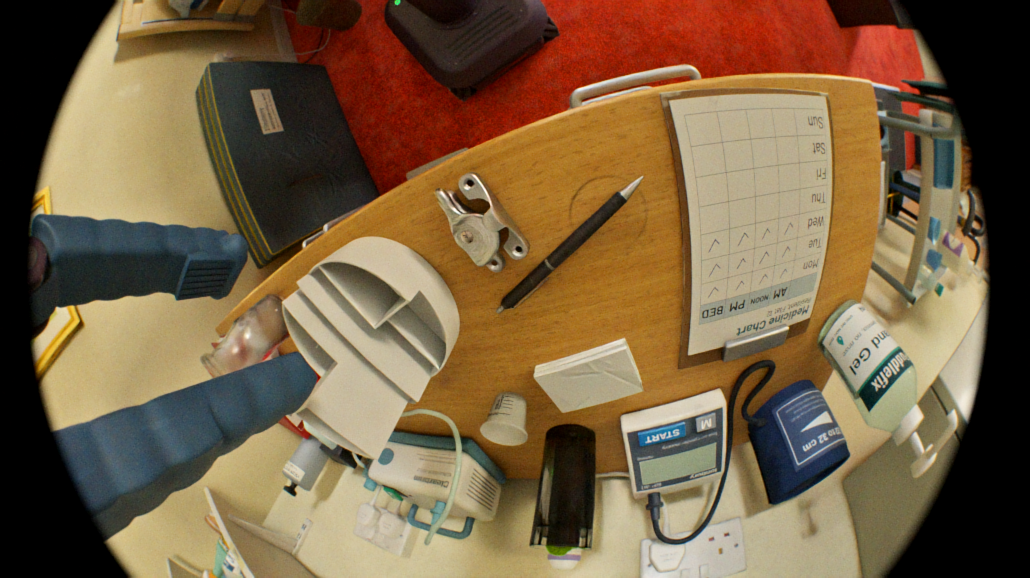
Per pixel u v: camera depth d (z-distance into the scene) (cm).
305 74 70.7
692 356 20.1
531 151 15.2
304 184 72.6
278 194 62.5
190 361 37.6
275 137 60.8
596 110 13.2
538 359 23.6
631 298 18.9
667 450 22.0
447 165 16.6
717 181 13.1
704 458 20.4
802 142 9.6
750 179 12.3
